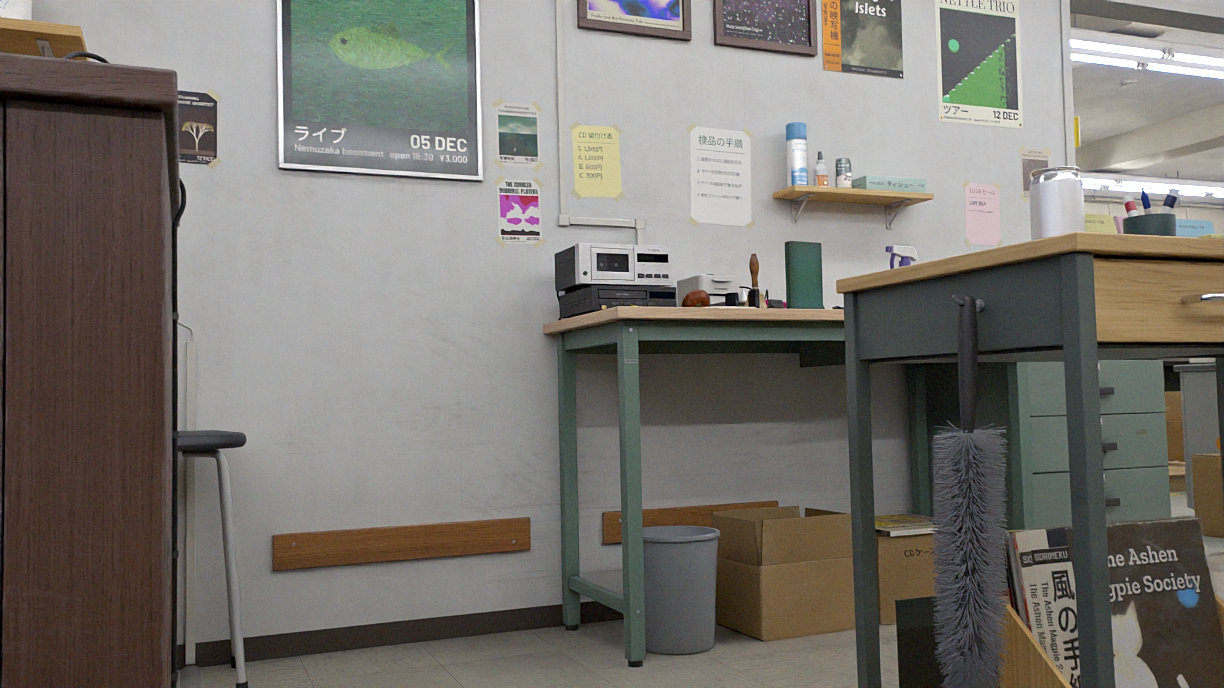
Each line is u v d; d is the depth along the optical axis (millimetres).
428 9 2872
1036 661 1253
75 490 806
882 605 2857
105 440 816
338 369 2734
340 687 2346
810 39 3333
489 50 2940
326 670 2500
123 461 819
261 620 2629
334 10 2774
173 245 1242
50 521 799
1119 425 3212
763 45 3261
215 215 2641
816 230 3323
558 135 2997
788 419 3245
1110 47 5301
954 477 1252
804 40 3334
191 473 2574
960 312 1279
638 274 2760
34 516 795
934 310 1367
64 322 809
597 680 2347
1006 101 3646
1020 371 2937
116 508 816
